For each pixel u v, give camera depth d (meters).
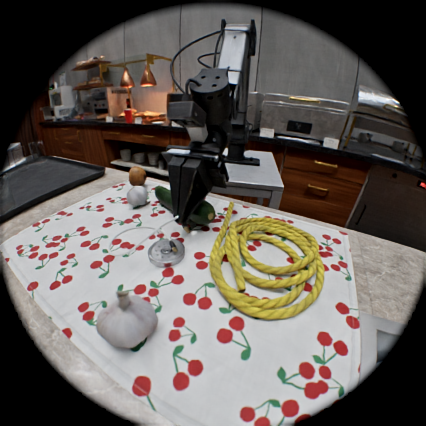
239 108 0.577
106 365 0.169
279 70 1.662
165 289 0.253
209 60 1.877
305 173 1.375
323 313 0.229
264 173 0.633
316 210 1.467
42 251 0.295
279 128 1.423
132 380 0.161
